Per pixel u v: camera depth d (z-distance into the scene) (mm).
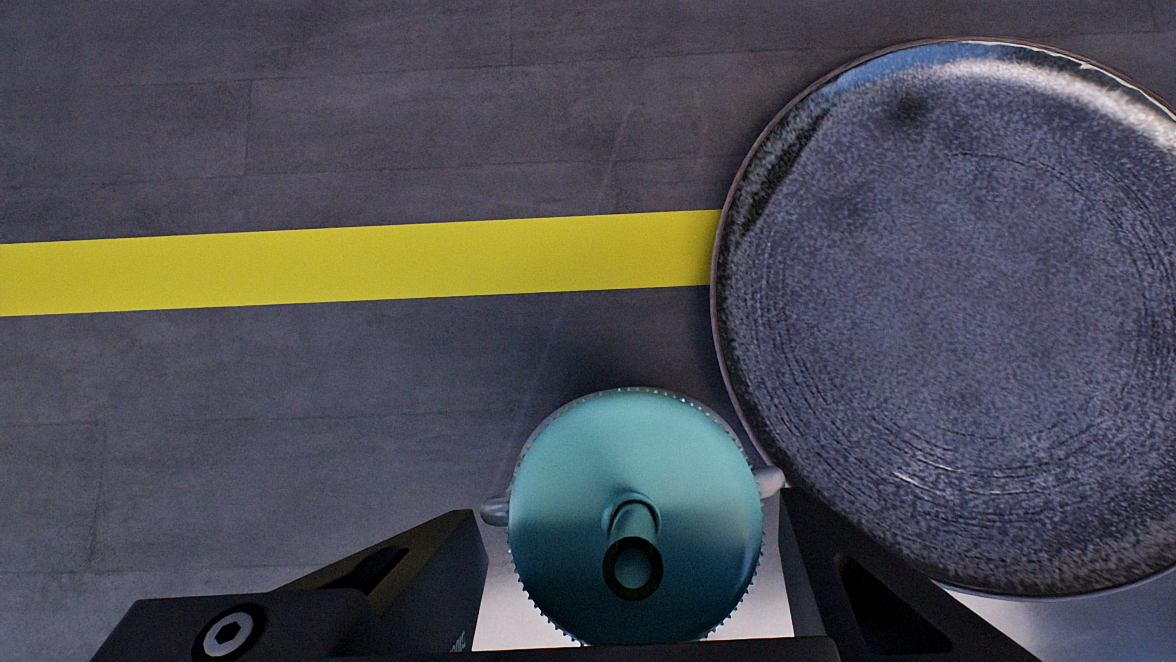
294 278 261
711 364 247
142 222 269
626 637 91
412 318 256
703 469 95
